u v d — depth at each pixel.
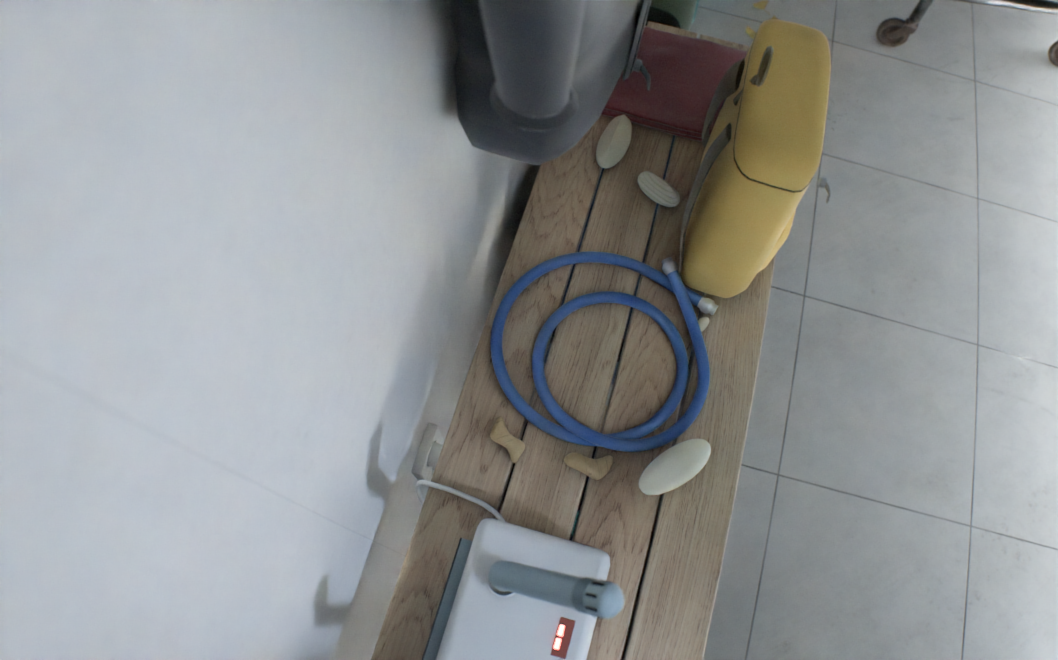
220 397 0.357
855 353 1.372
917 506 1.250
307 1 0.330
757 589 1.187
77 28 0.200
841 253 1.464
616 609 0.485
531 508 0.796
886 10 1.778
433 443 0.933
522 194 1.191
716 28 1.721
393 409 0.728
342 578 0.698
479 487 0.804
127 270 0.257
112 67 0.220
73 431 0.249
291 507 0.503
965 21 1.777
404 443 0.821
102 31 0.210
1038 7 1.532
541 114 0.470
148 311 0.277
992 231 1.502
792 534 1.227
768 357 1.363
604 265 0.924
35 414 0.227
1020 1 1.528
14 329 0.209
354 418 0.602
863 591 1.188
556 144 0.585
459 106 0.584
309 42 0.345
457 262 0.840
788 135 0.678
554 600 0.518
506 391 0.838
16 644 0.243
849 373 1.354
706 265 0.833
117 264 0.251
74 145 0.213
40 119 0.197
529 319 0.890
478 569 0.702
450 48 0.576
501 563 0.573
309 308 0.444
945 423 1.317
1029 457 1.292
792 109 0.692
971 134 1.614
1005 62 1.721
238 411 0.382
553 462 0.818
